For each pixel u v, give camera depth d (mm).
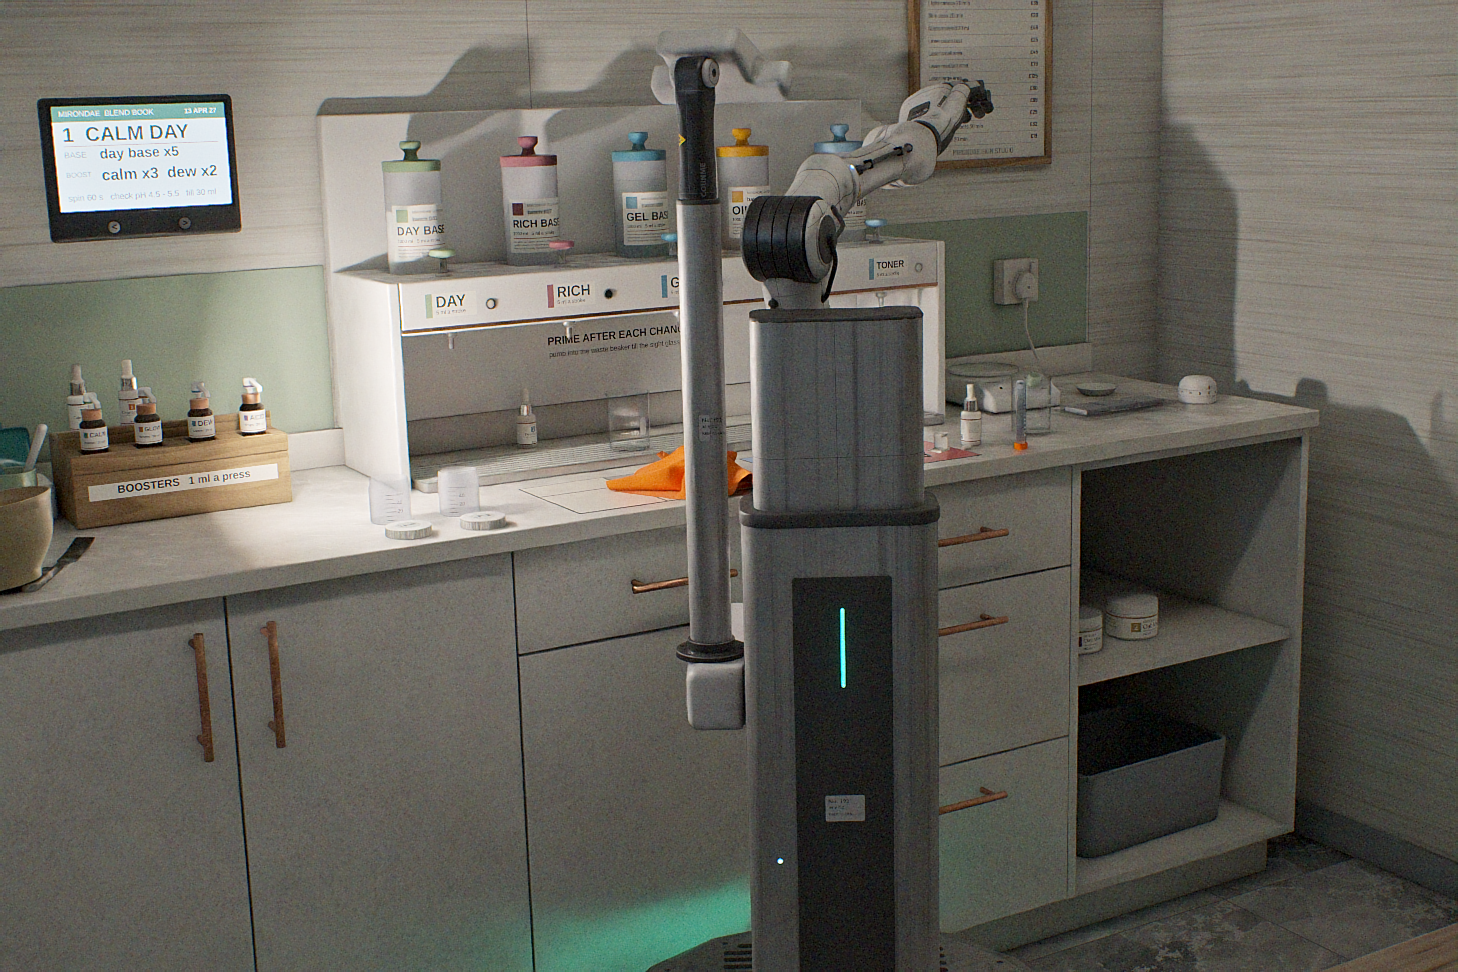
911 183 2556
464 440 3159
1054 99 3688
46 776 2319
